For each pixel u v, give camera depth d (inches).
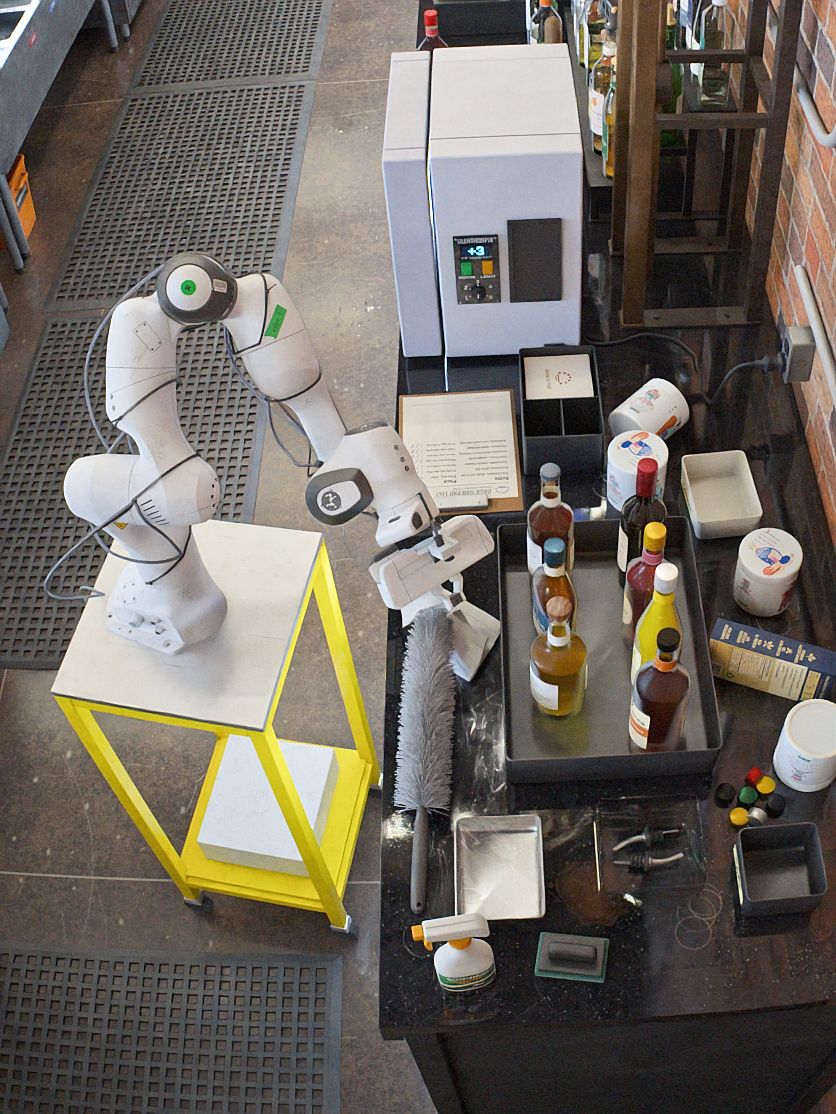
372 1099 96.24
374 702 125.39
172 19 231.02
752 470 90.80
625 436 87.26
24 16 173.88
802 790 72.23
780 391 96.46
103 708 79.27
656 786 73.14
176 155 196.19
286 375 73.35
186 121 203.49
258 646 81.41
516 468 91.37
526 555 85.52
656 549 73.06
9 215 172.46
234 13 231.84
